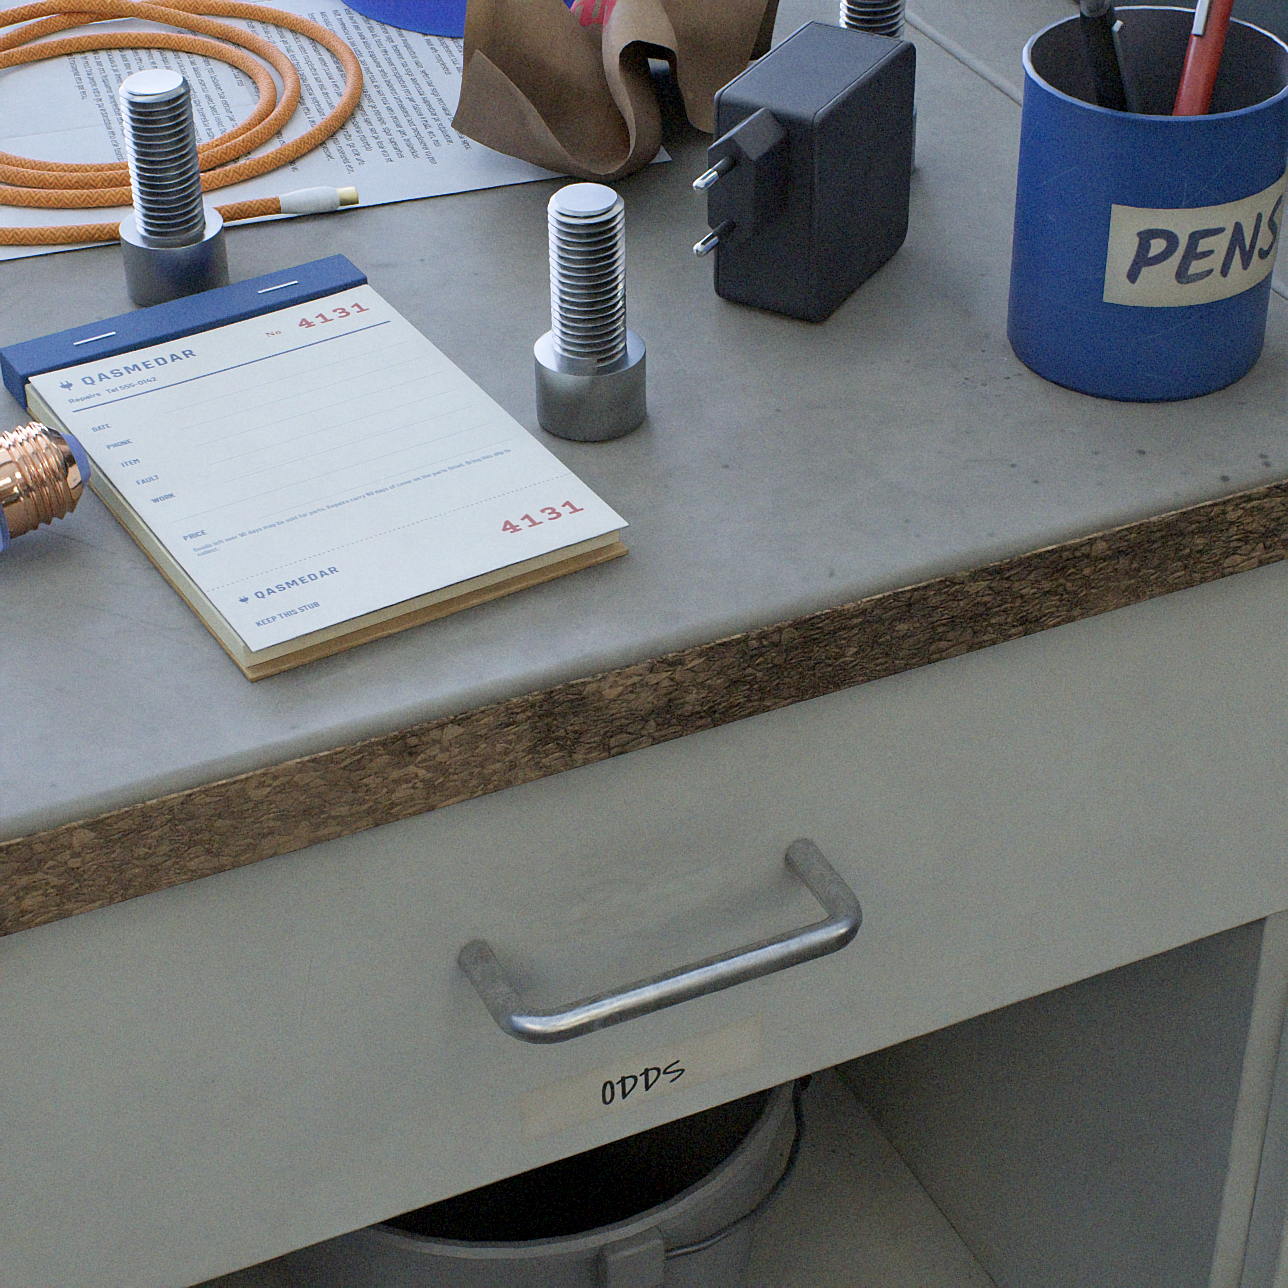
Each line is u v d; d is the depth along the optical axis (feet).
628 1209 3.828
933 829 2.577
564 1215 3.875
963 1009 2.734
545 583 2.308
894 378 2.569
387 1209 2.537
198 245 2.659
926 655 2.367
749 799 2.455
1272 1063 3.108
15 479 2.307
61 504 2.334
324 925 2.322
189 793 2.112
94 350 2.553
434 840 2.324
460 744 2.200
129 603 2.292
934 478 2.430
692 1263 3.231
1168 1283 3.391
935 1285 3.870
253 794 2.139
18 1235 2.361
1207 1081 3.173
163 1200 2.411
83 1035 2.274
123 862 2.120
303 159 2.948
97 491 2.422
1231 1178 3.194
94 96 3.082
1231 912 2.833
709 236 2.510
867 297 2.695
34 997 2.231
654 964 2.515
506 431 2.438
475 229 2.820
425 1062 2.457
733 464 2.453
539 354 2.477
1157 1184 3.351
